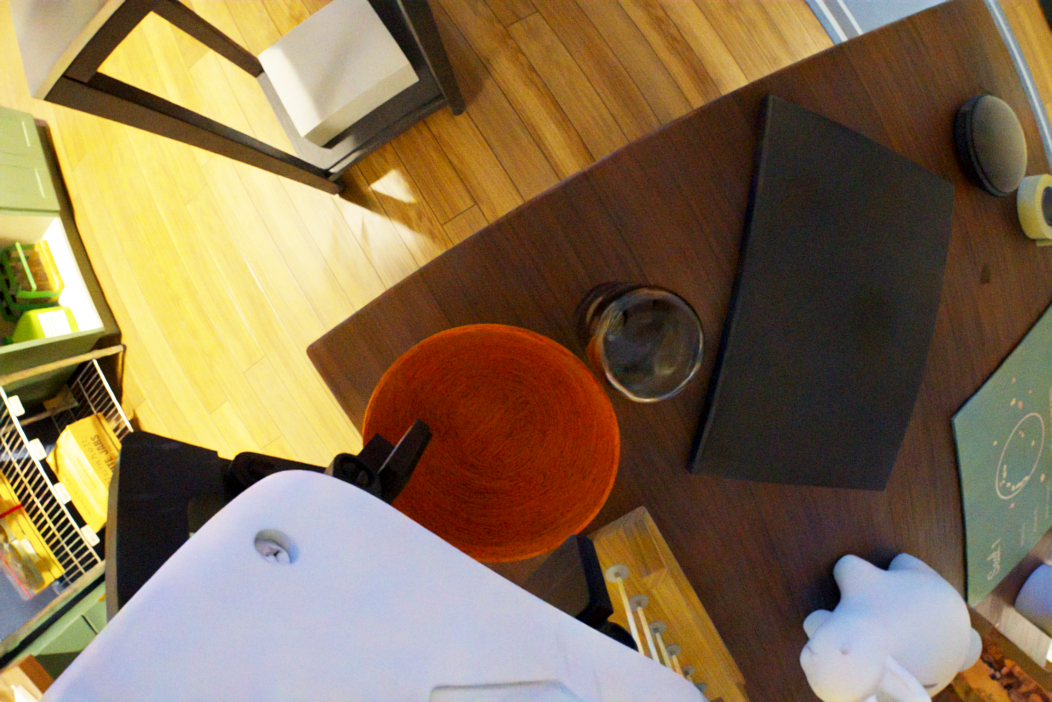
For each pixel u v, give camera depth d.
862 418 0.240
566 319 0.239
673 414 0.249
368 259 1.133
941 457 0.258
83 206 1.081
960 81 0.203
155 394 1.207
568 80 1.043
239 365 1.187
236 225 1.110
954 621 0.181
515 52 1.028
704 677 0.279
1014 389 0.245
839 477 0.248
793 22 0.987
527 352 0.216
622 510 0.261
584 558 0.128
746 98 0.215
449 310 0.238
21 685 0.386
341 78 0.812
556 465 0.235
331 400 1.205
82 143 1.036
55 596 0.804
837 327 0.229
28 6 0.215
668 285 0.236
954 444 0.256
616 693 0.056
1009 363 0.241
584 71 1.038
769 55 1.013
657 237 0.231
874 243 0.219
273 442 1.232
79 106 0.298
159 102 0.412
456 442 0.243
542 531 0.218
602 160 0.224
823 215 0.217
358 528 0.055
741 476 0.246
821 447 0.243
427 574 0.056
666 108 1.055
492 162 1.087
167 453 0.063
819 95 0.212
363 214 1.110
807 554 0.271
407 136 1.072
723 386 0.236
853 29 0.975
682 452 0.254
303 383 1.196
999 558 0.281
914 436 0.254
